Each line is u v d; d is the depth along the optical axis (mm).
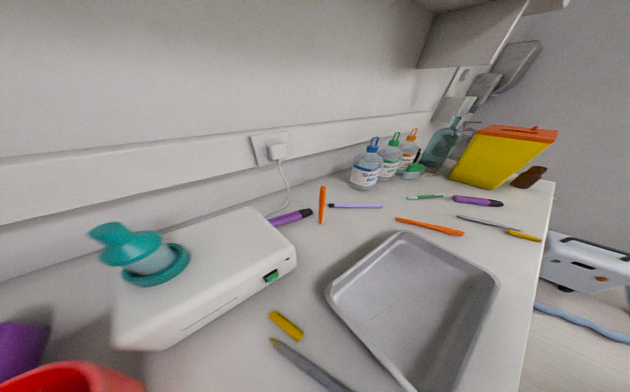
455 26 471
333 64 394
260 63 309
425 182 587
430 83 695
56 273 285
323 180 592
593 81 944
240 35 271
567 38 940
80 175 224
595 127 1005
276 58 319
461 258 284
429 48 530
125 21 204
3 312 235
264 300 251
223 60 277
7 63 177
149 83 244
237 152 332
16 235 254
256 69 311
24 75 186
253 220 293
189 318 186
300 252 327
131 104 245
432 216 426
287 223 398
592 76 940
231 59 282
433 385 175
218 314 221
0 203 198
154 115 266
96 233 149
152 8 209
